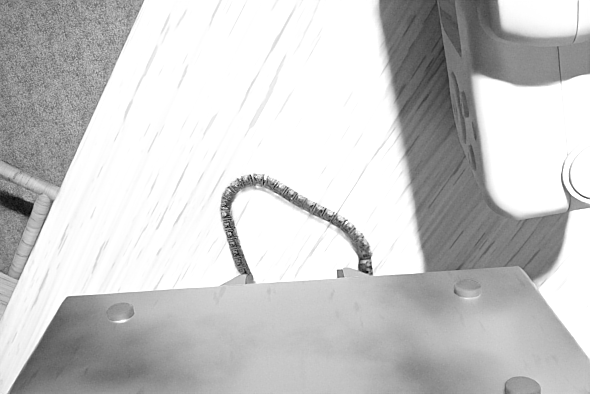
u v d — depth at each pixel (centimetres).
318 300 16.7
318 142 23.0
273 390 13.4
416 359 14.1
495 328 15.0
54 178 106.0
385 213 23.9
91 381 14.0
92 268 25.4
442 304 16.1
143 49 22.1
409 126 22.7
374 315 15.8
